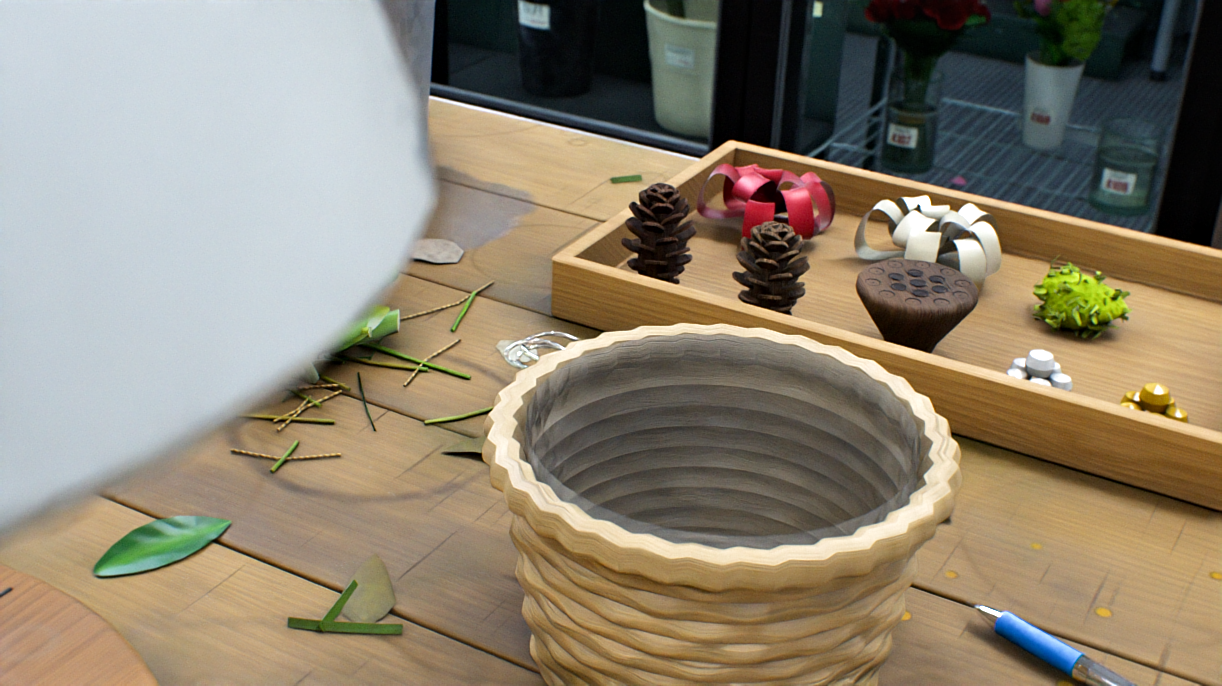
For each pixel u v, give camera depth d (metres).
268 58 0.126
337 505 0.699
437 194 1.017
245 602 0.636
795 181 0.938
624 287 0.837
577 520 0.519
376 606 0.634
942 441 0.571
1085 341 0.846
